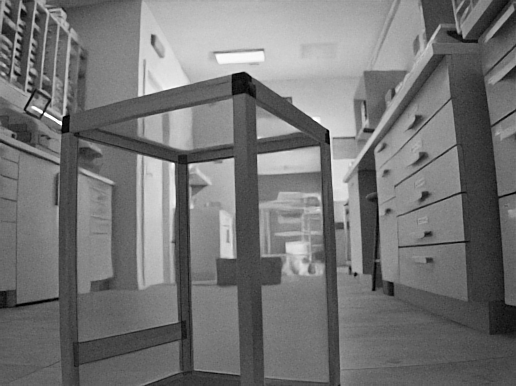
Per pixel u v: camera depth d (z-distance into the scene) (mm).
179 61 5753
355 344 1295
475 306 1384
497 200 1319
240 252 571
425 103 1643
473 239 1309
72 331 700
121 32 4193
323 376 787
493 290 1286
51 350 1263
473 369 918
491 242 1304
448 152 1427
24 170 2537
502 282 1287
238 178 583
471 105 1360
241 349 557
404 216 2046
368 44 5406
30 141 2743
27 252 2529
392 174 2258
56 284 2849
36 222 2650
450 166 1415
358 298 2611
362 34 5144
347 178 3779
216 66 5964
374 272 3050
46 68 3518
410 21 3898
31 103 3172
